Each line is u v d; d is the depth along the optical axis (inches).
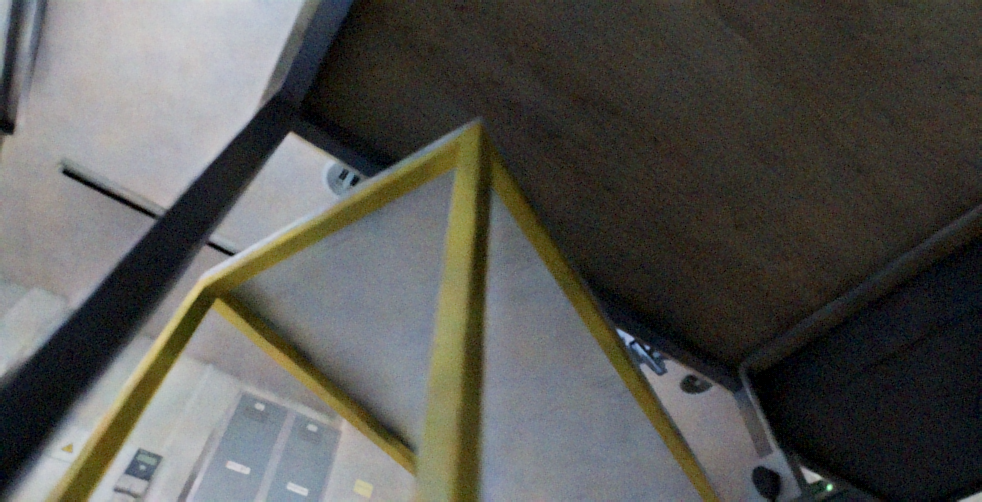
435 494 10.22
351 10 26.56
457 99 29.58
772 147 30.59
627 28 27.02
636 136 30.49
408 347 32.90
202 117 87.10
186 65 82.05
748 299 37.50
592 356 32.77
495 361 33.37
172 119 87.51
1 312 106.14
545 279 29.23
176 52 80.91
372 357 33.58
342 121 30.61
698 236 34.46
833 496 138.52
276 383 127.35
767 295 37.22
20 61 80.85
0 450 12.00
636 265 36.06
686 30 26.98
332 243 28.30
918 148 30.30
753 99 28.96
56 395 13.34
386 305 30.85
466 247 16.38
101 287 15.82
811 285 36.54
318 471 102.40
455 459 10.63
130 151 91.36
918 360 35.37
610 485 41.44
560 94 29.19
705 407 126.75
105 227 101.32
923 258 34.85
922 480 43.71
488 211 19.23
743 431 131.78
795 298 37.29
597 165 31.68
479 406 12.43
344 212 25.92
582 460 39.54
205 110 86.35
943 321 32.91
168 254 17.91
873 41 26.96
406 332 32.12
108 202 97.86
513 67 28.41
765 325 38.93
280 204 96.69
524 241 27.75
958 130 29.58
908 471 43.02
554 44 27.62
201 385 118.47
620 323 36.95
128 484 96.80
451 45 27.85
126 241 103.16
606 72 28.38
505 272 29.04
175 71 82.68
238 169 22.67
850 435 40.47
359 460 116.76
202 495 88.07
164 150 90.99
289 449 101.89
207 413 116.85
